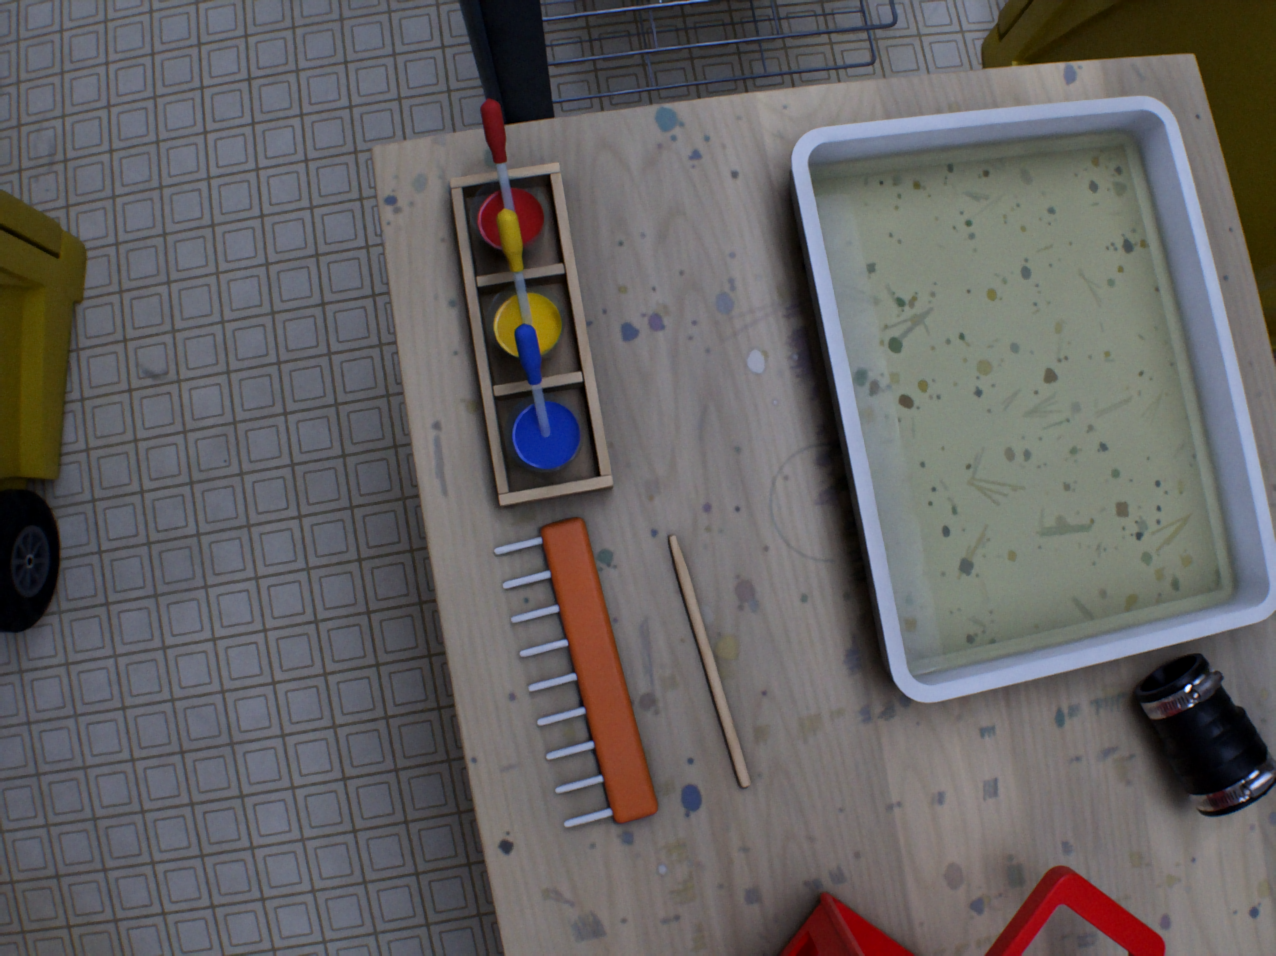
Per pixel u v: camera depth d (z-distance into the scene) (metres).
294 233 1.463
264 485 1.420
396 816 1.394
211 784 1.365
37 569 1.307
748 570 0.732
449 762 1.412
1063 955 0.730
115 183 1.436
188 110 1.461
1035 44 1.450
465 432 0.718
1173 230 0.766
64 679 1.353
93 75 1.448
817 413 0.751
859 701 0.732
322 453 1.435
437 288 0.726
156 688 1.370
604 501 0.725
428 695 1.418
